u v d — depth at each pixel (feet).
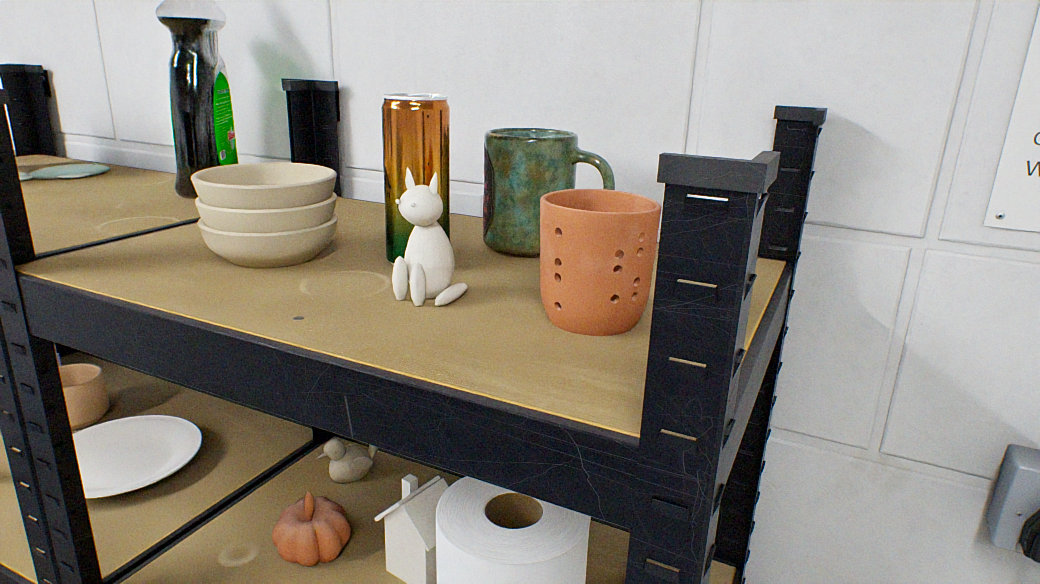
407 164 1.856
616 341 1.523
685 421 1.067
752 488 2.462
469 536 1.538
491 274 1.958
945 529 2.258
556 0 2.344
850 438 2.310
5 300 1.883
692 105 2.249
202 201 1.904
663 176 0.966
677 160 0.951
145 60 3.315
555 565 1.491
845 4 1.974
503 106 2.541
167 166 3.461
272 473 3.063
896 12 1.925
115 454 3.087
